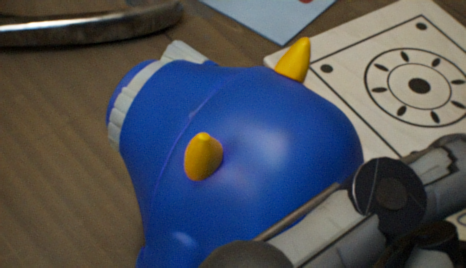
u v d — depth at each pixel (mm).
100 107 421
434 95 410
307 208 166
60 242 364
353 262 157
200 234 272
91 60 444
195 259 276
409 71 421
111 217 375
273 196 257
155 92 287
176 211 272
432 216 170
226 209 263
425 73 421
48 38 437
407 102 405
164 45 455
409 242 182
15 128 407
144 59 447
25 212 373
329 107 275
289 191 258
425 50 433
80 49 449
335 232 158
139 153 286
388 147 384
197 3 482
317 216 161
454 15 492
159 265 286
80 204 379
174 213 273
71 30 436
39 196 380
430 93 411
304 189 259
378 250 161
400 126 394
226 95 273
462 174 172
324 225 160
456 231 181
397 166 167
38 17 435
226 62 449
